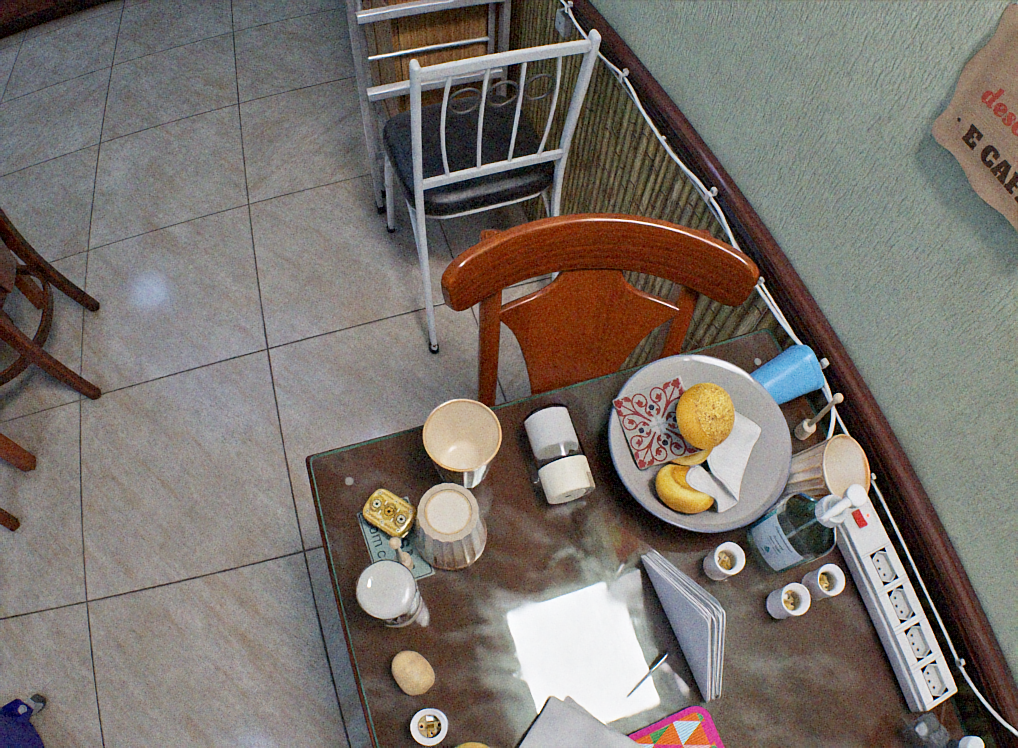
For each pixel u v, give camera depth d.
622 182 1.265
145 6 2.790
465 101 1.569
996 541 0.548
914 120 0.543
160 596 1.398
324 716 1.274
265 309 1.819
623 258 0.879
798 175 0.751
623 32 1.074
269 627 1.372
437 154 1.459
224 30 2.614
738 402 0.760
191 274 1.888
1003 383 0.513
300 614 1.390
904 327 0.637
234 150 2.176
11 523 1.444
